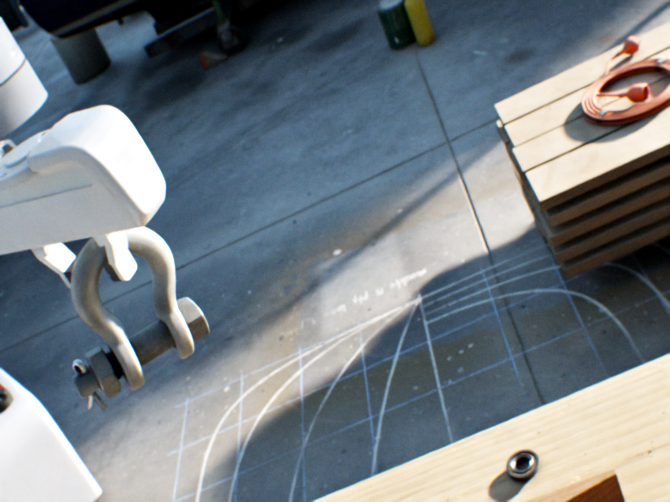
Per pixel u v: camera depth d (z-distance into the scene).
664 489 0.818
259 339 2.899
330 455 2.327
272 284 3.134
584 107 2.412
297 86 4.556
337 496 0.993
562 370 2.197
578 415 0.931
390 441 2.269
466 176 3.120
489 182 3.023
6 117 0.627
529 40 3.757
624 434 0.886
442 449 0.978
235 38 5.403
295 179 3.713
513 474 0.898
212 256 3.504
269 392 2.654
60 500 2.507
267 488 2.336
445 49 4.079
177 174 4.345
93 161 0.613
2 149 0.700
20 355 3.574
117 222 0.650
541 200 2.199
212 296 3.256
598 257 2.276
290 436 2.457
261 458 2.439
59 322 3.650
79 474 2.532
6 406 2.460
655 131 2.212
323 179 3.598
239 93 4.868
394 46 4.327
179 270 3.536
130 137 0.638
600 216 2.225
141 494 2.548
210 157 4.326
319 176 3.635
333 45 4.798
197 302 3.271
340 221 3.268
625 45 2.542
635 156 2.167
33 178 0.662
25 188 0.673
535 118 2.526
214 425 2.648
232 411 2.662
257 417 2.587
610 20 3.567
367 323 2.706
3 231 0.712
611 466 0.863
